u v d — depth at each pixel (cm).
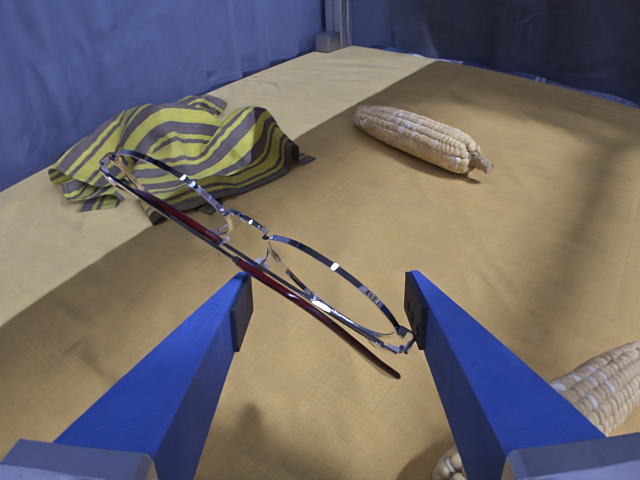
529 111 64.4
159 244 41.7
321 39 90.0
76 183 48.8
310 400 28.3
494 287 35.6
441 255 39.0
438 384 12.6
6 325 33.7
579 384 22.8
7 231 44.7
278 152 51.6
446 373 11.7
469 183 48.2
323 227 42.8
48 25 50.4
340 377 29.6
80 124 60.0
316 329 33.0
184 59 69.9
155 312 34.8
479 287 35.6
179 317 34.3
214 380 12.0
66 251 41.4
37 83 53.4
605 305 33.2
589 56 69.6
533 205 44.6
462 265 37.8
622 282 35.1
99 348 31.9
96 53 57.7
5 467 5.1
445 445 25.3
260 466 24.8
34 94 54.0
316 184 49.0
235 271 38.3
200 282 37.4
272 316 34.1
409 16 86.2
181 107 50.8
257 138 53.7
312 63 85.3
